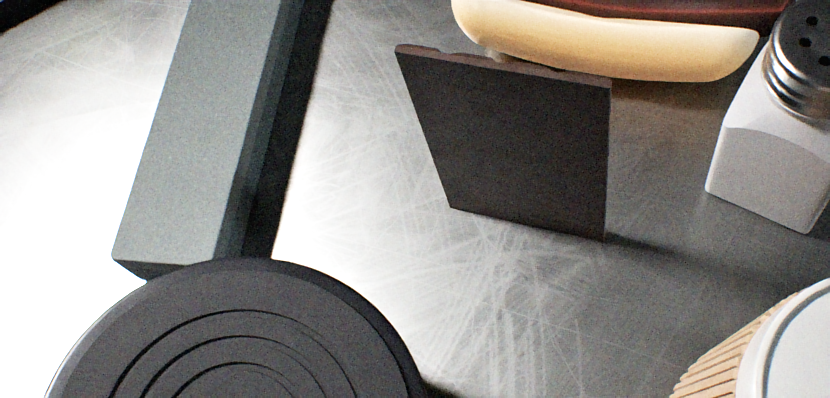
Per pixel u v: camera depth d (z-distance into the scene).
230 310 0.243
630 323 0.335
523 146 0.295
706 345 0.325
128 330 0.238
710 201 0.351
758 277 0.333
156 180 0.377
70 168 0.421
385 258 0.367
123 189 0.409
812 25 0.269
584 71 0.370
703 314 0.331
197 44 0.407
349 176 0.388
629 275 0.343
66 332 0.380
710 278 0.336
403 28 0.420
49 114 0.439
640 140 0.369
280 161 0.399
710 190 0.347
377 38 0.420
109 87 0.439
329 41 0.425
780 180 0.311
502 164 0.314
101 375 0.232
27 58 0.459
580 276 0.347
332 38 0.425
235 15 0.410
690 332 0.329
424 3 0.424
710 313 0.330
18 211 0.415
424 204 0.375
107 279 0.389
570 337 0.337
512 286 0.351
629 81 0.383
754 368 0.213
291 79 0.419
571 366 0.332
